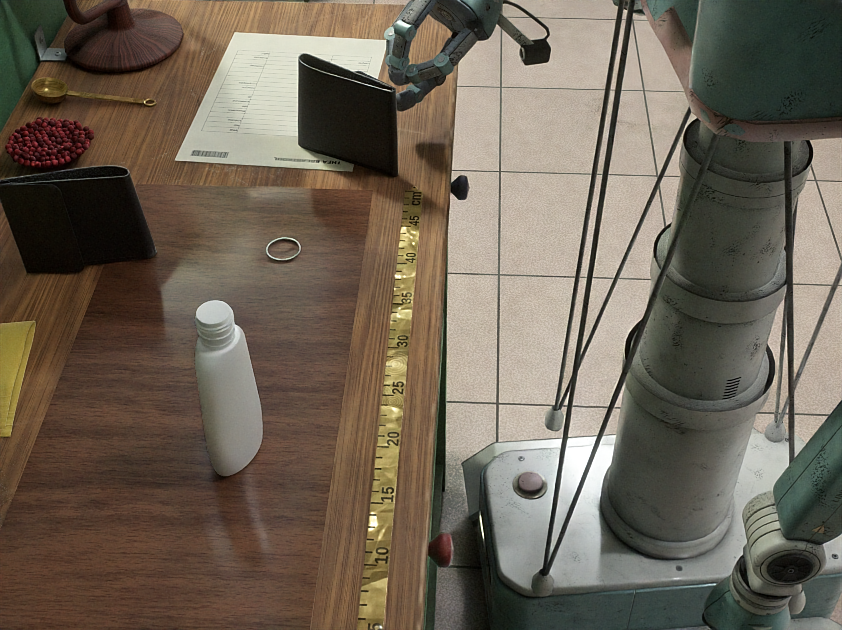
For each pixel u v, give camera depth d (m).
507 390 2.004
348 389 0.849
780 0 0.775
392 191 1.024
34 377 0.860
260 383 0.851
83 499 0.774
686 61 0.927
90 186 0.892
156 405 0.836
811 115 0.844
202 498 0.774
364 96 0.993
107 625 0.703
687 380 1.260
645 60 2.802
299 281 0.934
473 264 2.250
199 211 1.002
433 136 1.086
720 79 0.835
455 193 1.149
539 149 2.531
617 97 1.116
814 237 2.304
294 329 0.893
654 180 2.446
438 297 0.922
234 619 0.706
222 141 1.081
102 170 0.900
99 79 1.165
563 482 1.551
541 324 2.125
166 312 0.908
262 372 0.859
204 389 0.727
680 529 1.423
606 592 1.438
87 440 0.812
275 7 1.271
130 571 0.732
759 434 1.610
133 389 0.848
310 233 0.979
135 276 0.940
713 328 1.198
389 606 0.714
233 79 1.161
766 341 1.251
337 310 0.908
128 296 0.922
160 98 1.138
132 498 0.774
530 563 1.456
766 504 1.057
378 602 0.714
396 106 0.989
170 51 1.187
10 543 0.748
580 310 2.152
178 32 1.210
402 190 1.025
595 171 1.302
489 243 2.296
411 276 0.938
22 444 0.812
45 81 1.138
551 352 2.071
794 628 1.506
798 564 1.031
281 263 0.951
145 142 1.083
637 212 2.366
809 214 2.358
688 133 1.132
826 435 0.978
